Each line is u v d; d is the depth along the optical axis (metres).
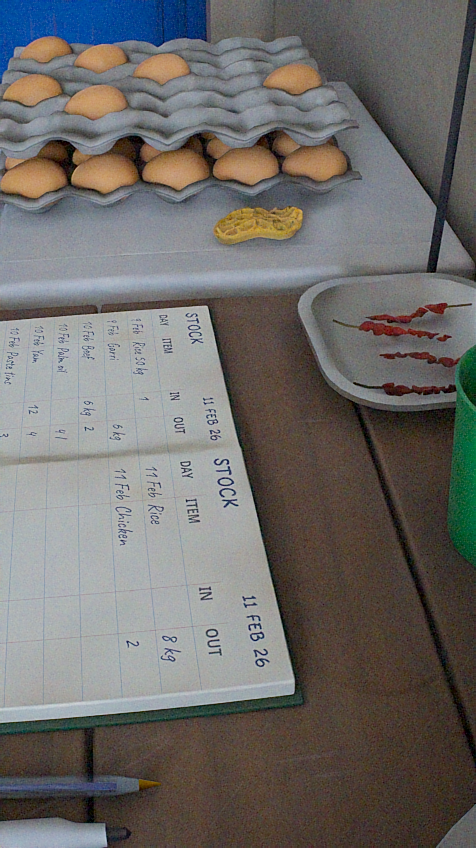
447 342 0.560
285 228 0.681
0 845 0.285
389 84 0.923
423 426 0.496
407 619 0.386
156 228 0.717
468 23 0.548
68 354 0.537
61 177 0.719
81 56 0.850
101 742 0.335
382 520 0.436
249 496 0.433
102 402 0.499
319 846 0.301
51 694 0.339
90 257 0.677
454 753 0.331
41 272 0.657
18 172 0.710
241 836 0.304
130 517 0.420
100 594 0.381
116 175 0.717
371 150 0.865
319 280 0.669
